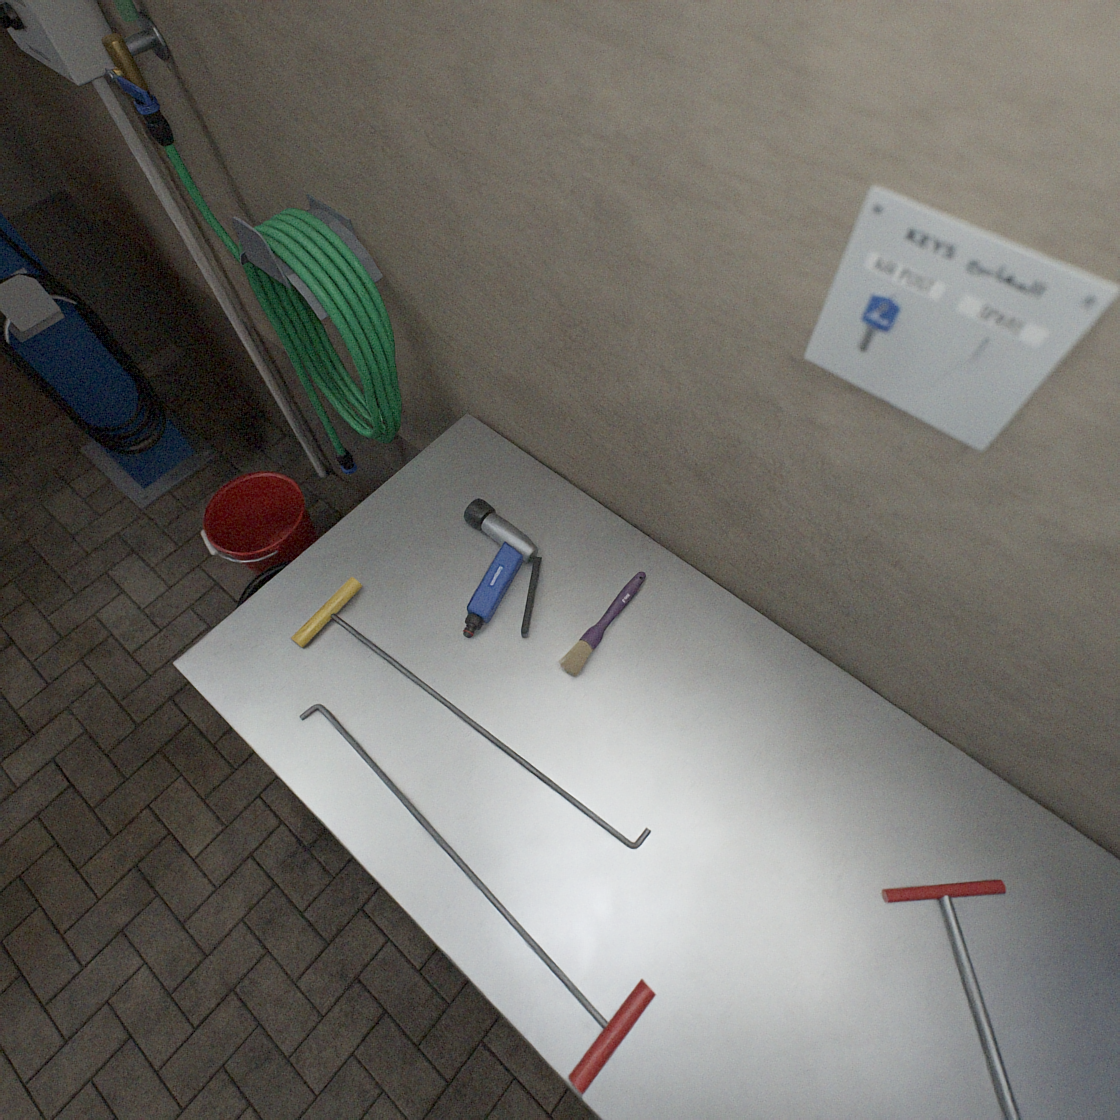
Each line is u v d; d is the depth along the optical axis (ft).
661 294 2.223
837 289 1.769
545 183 2.224
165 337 8.171
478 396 3.656
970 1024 2.378
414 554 3.347
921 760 2.823
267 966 5.032
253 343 5.611
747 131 1.651
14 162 6.137
